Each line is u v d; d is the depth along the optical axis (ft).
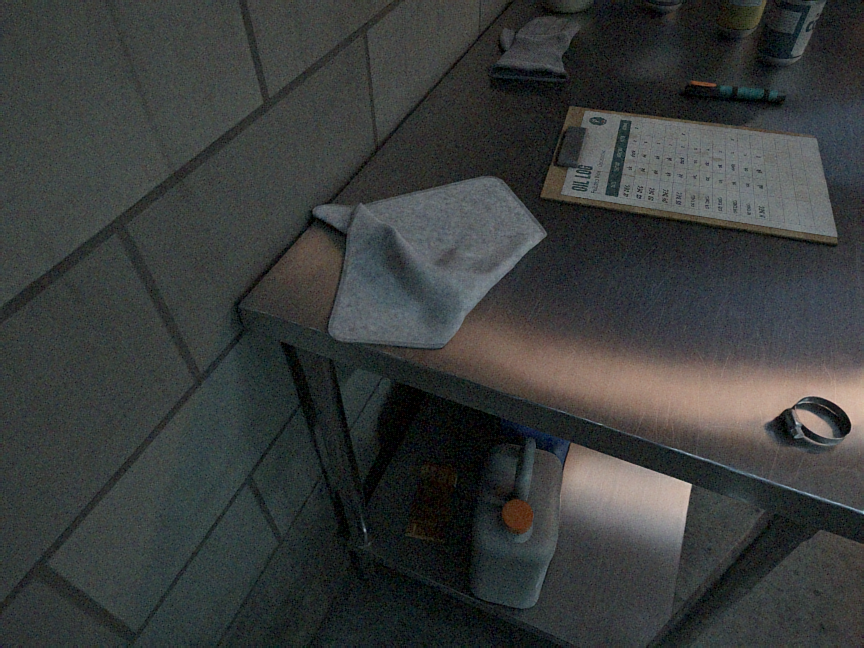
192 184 1.685
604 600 3.266
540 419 1.717
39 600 1.608
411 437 3.998
